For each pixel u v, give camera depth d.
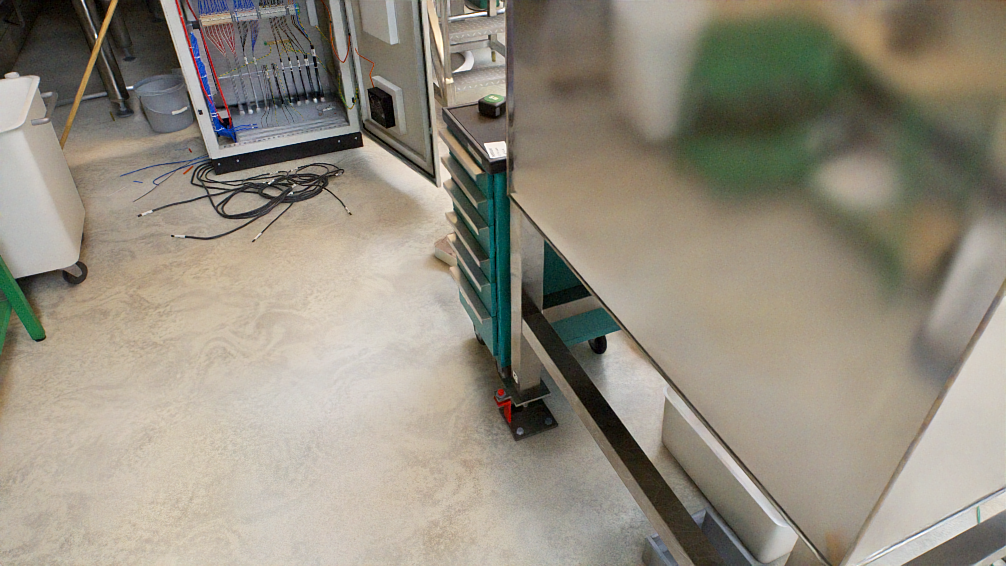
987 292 0.588
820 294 0.776
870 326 0.717
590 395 1.618
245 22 3.507
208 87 3.267
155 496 1.937
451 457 2.037
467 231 1.991
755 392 0.940
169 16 2.971
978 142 0.559
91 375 2.331
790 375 0.862
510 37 1.409
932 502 0.860
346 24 3.282
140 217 3.161
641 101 1.013
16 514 1.892
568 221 1.379
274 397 2.240
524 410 2.125
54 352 2.426
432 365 2.352
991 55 0.531
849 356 0.757
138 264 2.858
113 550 1.802
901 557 1.758
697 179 0.936
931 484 0.813
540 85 1.332
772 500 0.967
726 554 1.716
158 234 3.042
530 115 1.413
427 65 2.766
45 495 1.942
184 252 2.925
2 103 2.633
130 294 2.693
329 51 3.842
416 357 2.385
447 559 1.773
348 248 2.933
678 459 2.000
